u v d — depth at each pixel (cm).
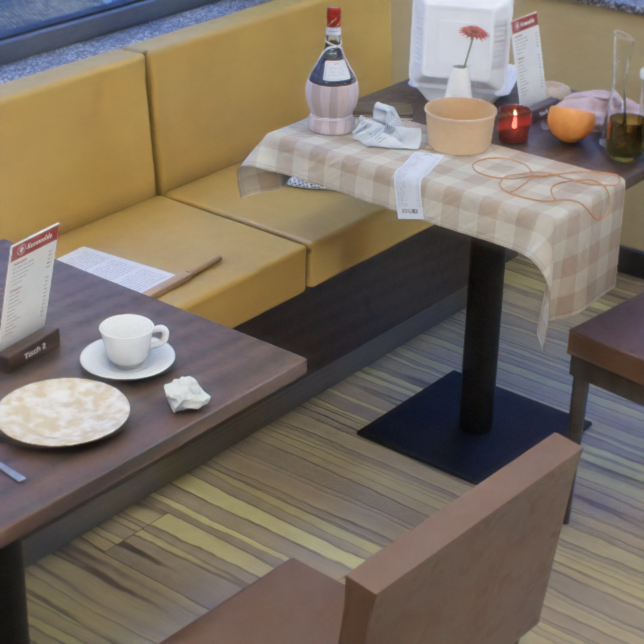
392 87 364.7
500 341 414.9
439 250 404.7
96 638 301.9
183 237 356.7
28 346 241.5
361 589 175.0
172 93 375.9
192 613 309.3
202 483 351.1
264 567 323.3
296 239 358.2
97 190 363.6
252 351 247.5
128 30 392.4
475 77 344.9
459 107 335.5
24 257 233.5
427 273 403.4
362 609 176.2
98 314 257.9
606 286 322.8
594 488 352.3
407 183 314.6
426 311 416.6
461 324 423.3
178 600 313.0
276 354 246.7
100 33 388.1
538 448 200.9
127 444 221.9
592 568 325.3
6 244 282.0
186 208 371.8
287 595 238.7
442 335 417.4
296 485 351.0
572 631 306.6
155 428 226.0
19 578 255.7
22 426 223.8
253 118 400.5
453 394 386.7
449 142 325.0
